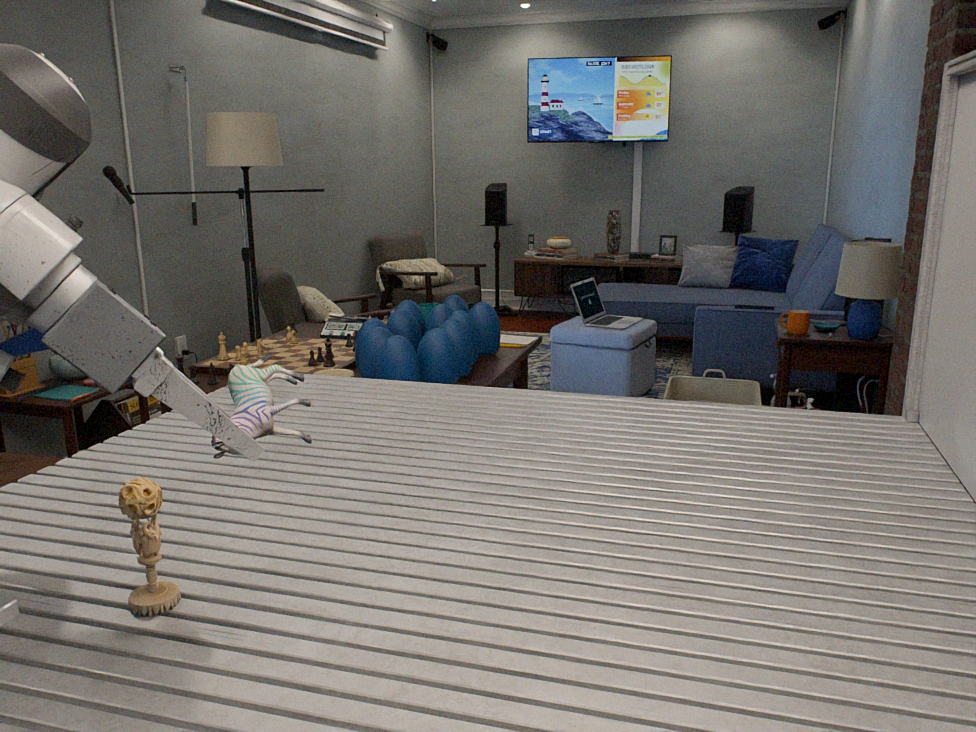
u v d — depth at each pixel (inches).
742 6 240.59
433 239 286.04
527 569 34.97
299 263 198.06
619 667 28.49
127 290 141.94
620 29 252.84
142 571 35.42
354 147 222.59
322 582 34.03
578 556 36.07
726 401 160.69
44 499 42.68
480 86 269.43
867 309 126.58
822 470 45.98
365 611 31.82
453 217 282.87
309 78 197.12
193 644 29.74
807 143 245.37
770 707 26.07
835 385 147.83
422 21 260.78
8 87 23.22
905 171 137.61
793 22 238.80
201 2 156.32
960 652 29.03
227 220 168.75
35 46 120.33
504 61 265.28
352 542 37.58
